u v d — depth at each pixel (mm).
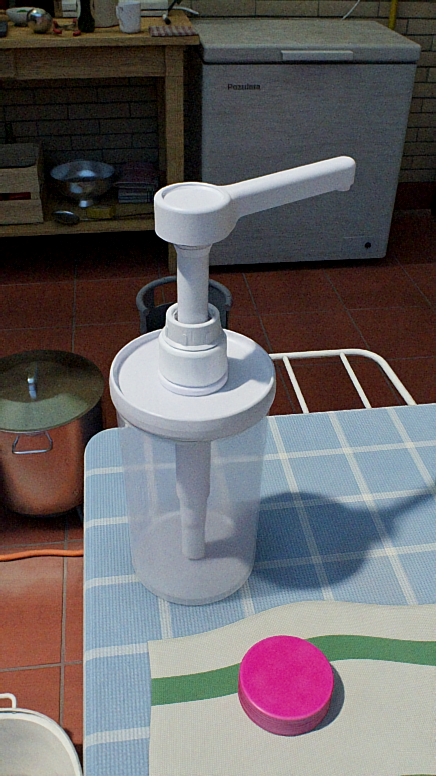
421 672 467
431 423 681
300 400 740
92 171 2924
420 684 460
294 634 489
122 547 551
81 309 2570
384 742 428
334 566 540
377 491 605
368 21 2751
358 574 534
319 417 685
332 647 482
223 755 420
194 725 435
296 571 535
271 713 422
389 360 2341
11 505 1669
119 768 414
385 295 2698
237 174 2570
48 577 1604
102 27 2350
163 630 491
